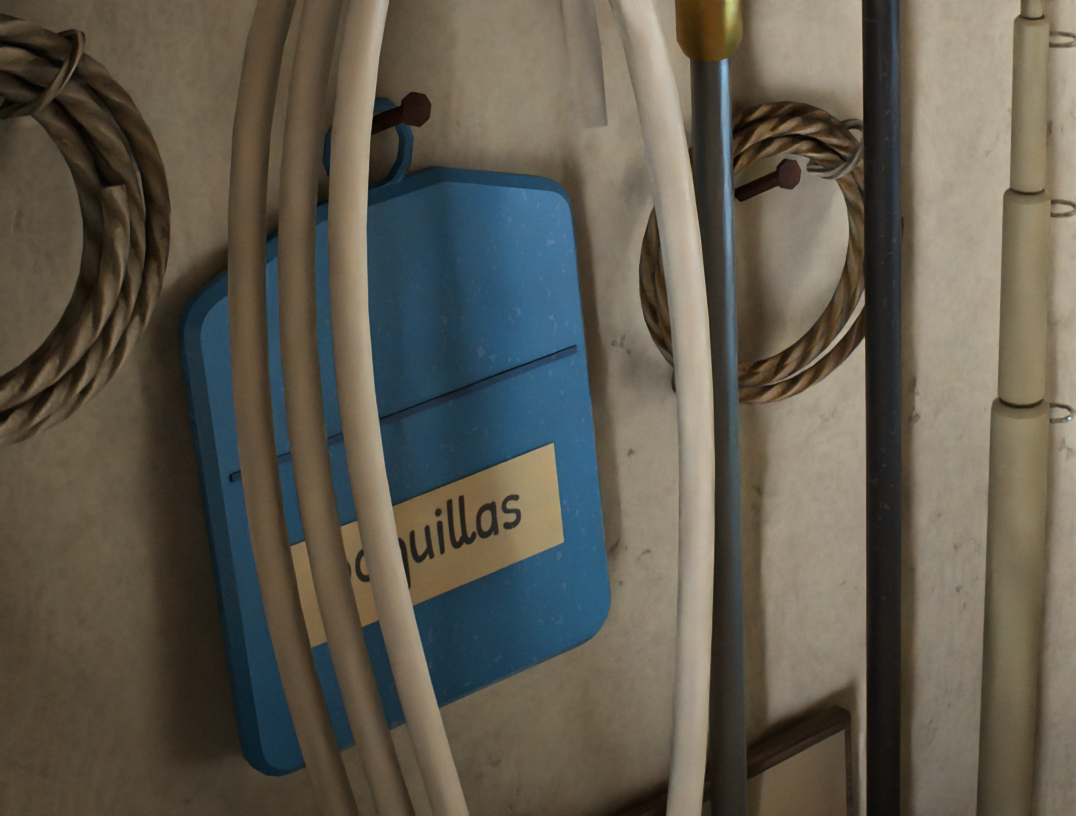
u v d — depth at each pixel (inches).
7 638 28.30
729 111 31.17
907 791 38.44
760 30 33.18
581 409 31.72
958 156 35.96
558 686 33.54
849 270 34.10
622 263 32.61
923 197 35.71
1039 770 40.36
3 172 27.06
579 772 34.13
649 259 32.21
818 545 35.97
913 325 36.16
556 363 31.39
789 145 33.00
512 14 30.72
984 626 36.87
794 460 35.29
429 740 27.60
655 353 33.29
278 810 31.16
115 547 28.92
